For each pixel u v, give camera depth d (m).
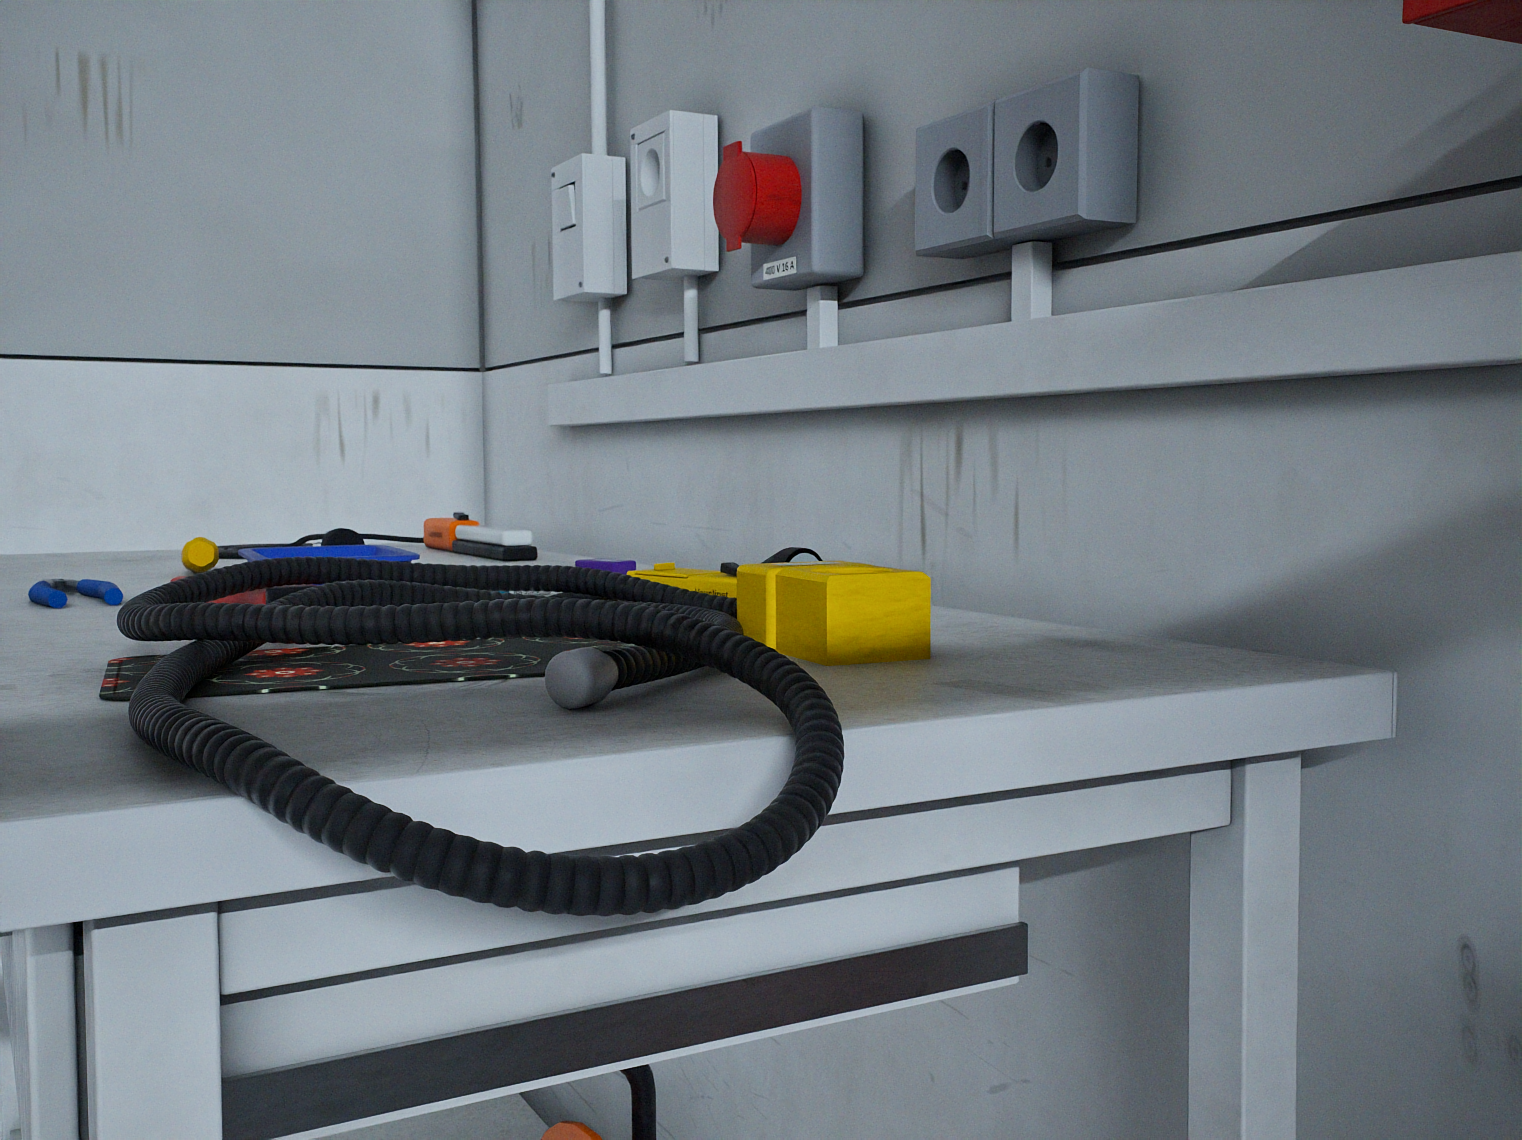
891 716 0.553
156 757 0.486
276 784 0.410
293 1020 0.534
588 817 0.481
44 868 0.405
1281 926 0.678
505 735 0.520
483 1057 0.564
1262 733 0.626
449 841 0.399
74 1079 0.483
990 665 0.689
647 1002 0.596
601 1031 0.587
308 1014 0.536
